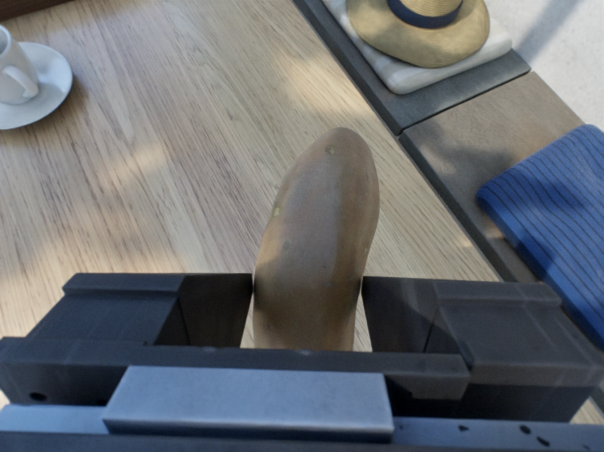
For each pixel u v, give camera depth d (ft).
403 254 1.071
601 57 2.450
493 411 0.206
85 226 0.998
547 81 2.841
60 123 1.116
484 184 2.269
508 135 2.582
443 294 0.221
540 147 2.572
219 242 1.022
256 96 1.242
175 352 0.174
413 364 0.169
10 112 1.093
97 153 1.089
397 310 0.320
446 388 0.169
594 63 2.502
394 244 1.081
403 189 1.161
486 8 2.877
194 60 1.275
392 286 0.340
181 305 0.232
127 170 1.078
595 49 2.460
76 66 1.207
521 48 2.908
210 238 1.024
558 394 0.195
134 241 0.996
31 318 0.892
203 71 1.260
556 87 2.800
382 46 2.534
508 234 2.162
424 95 2.644
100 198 1.034
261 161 1.143
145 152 1.109
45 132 1.098
